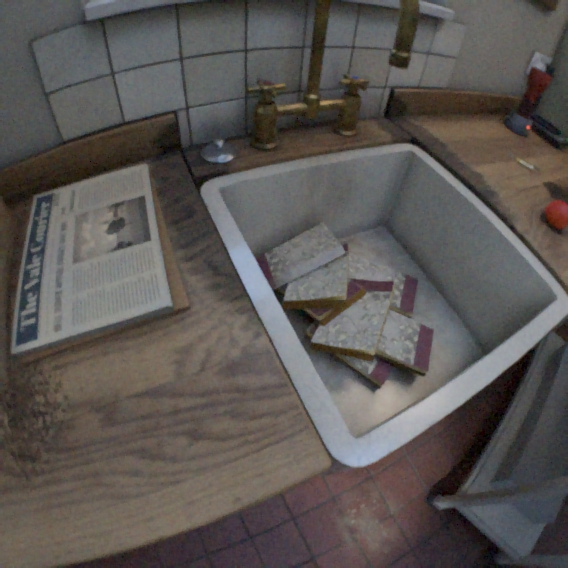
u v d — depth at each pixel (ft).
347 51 1.689
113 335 1.069
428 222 2.126
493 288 1.771
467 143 2.125
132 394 0.956
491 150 2.122
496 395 4.016
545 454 2.542
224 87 1.600
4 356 0.937
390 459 3.522
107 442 0.859
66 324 1.024
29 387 0.921
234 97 1.675
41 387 0.928
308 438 0.920
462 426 3.760
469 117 2.478
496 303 1.779
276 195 1.852
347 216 2.301
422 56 1.890
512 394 4.023
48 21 0.920
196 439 0.896
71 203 1.388
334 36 1.579
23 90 1.098
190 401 0.962
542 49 2.164
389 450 0.940
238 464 0.863
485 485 2.687
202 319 1.132
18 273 1.193
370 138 1.987
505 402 3.953
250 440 0.907
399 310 2.066
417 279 2.232
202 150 1.744
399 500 3.236
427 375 1.876
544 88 2.030
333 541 2.966
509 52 2.104
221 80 1.559
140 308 1.077
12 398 0.888
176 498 0.791
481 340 1.972
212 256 1.301
